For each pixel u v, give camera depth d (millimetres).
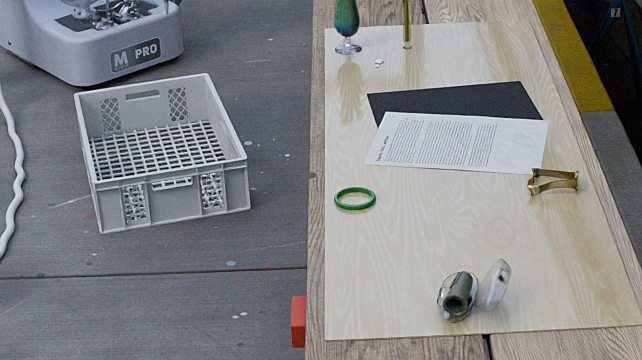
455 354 1717
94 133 3883
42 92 4230
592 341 1720
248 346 2887
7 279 3215
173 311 3031
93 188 3327
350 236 2003
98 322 3007
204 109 3931
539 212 2030
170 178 3349
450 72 2537
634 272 1863
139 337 2943
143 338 2939
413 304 1825
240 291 3090
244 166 3382
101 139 3873
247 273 3160
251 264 3196
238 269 3185
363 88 2493
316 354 1739
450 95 2440
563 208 2037
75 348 2917
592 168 2155
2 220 3473
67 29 4200
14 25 4411
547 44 2645
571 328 1745
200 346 2898
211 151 3748
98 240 3346
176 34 4326
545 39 2669
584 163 2166
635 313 1765
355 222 2040
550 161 2180
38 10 4292
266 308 3019
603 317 1762
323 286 1888
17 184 3609
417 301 1831
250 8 4798
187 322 2986
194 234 3344
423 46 2663
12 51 4496
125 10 4311
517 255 1922
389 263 1926
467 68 2549
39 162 3772
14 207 3497
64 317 3034
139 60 4262
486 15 2809
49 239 3366
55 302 3094
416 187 2129
